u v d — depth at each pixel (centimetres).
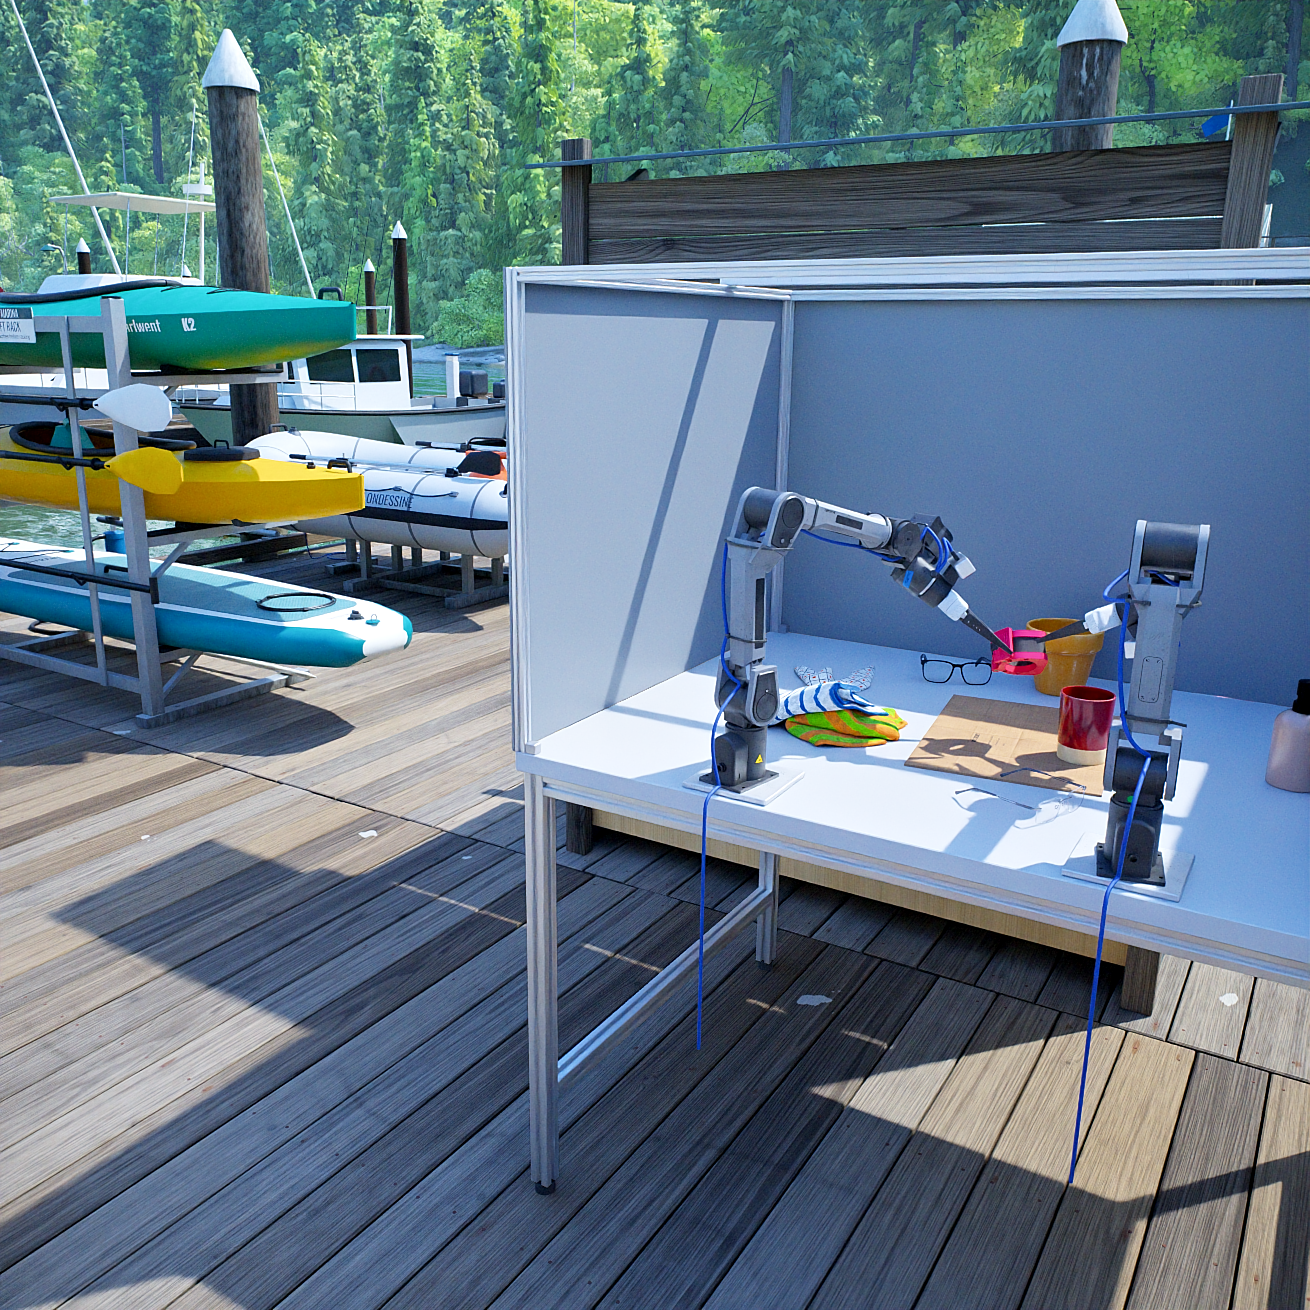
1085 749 186.8
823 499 260.1
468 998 276.6
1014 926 290.7
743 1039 261.6
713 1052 256.8
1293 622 216.7
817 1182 217.7
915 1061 254.4
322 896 325.8
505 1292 191.9
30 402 450.9
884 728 197.9
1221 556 220.6
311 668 545.4
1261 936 137.6
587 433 197.2
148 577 450.6
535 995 204.1
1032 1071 255.2
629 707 215.7
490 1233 204.5
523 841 362.3
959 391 239.4
